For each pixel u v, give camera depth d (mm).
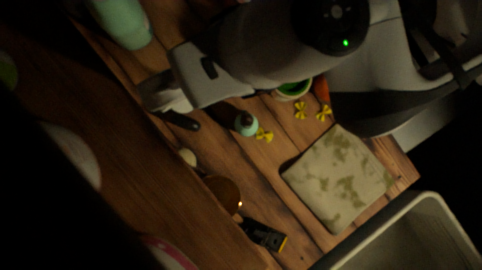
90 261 149
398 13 442
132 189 505
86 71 483
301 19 346
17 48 467
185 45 430
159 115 935
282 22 352
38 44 471
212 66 441
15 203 142
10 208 142
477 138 2094
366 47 427
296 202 1016
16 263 144
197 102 446
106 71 488
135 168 504
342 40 360
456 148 2075
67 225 146
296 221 1021
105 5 720
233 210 874
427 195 1106
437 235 1301
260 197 997
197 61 437
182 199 519
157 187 511
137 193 507
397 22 438
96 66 485
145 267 154
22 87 471
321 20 350
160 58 923
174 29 923
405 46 449
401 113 449
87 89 485
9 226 142
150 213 512
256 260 545
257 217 1000
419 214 1314
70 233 146
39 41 471
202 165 962
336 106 467
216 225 530
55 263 146
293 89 858
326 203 1010
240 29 405
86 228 147
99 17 752
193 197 521
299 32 350
